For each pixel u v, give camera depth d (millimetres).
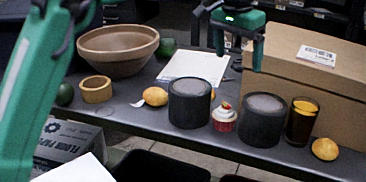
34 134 440
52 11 357
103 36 1151
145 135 925
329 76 721
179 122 868
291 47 812
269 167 818
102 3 395
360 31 2059
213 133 863
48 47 380
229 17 598
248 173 2052
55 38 379
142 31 1142
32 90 400
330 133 821
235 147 821
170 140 899
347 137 800
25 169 456
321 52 799
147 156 1587
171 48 1152
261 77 821
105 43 1160
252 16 566
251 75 831
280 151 809
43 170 1556
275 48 801
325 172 753
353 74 711
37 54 376
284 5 1832
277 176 2029
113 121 921
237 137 850
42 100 418
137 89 1037
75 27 392
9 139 418
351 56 794
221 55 719
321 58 769
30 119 423
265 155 799
